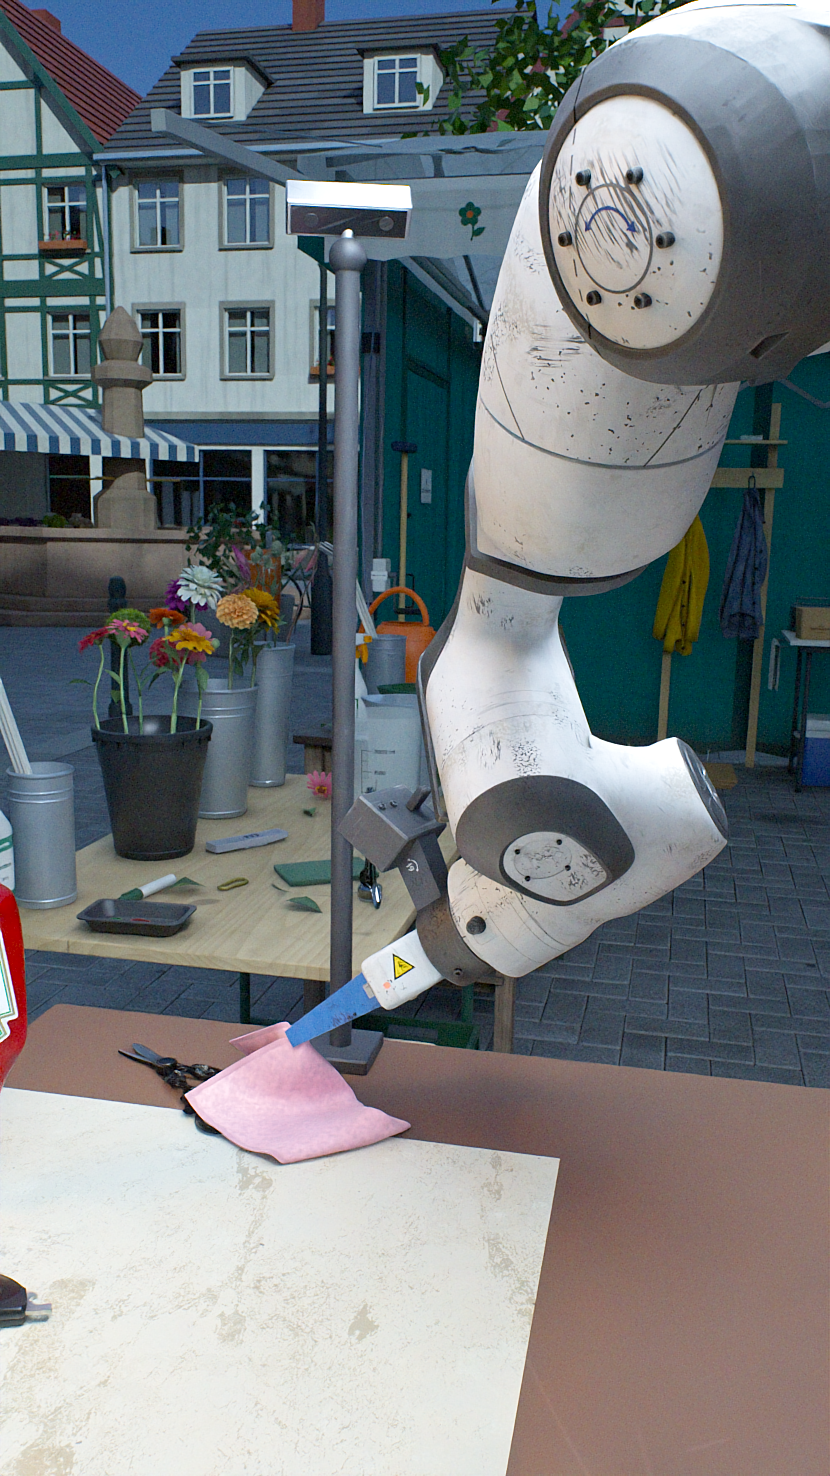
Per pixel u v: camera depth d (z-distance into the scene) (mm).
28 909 1721
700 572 6323
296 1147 813
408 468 5054
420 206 3269
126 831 1960
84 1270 696
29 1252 712
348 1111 856
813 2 321
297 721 7677
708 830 700
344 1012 839
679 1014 3225
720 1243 737
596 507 496
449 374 5701
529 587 575
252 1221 748
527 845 663
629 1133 867
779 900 4218
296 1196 776
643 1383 616
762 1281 701
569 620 6744
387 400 4658
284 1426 580
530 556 533
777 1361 634
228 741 2211
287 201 836
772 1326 661
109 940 1603
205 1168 807
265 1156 824
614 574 546
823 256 313
